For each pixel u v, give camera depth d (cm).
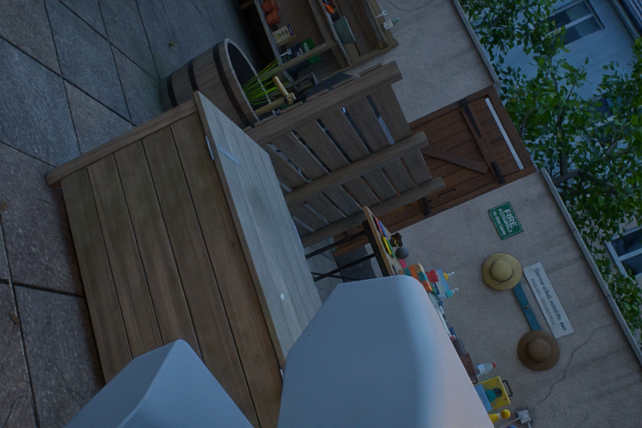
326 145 341.3
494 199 564.1
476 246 559.2
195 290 178.2
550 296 530.2
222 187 183.6
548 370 518.1
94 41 285.5
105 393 13.0
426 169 424.3
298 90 642.4
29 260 178.9
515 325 534.0
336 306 11.9
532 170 560.0
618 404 497.2
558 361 517.5
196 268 179.8
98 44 288.3
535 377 519.8
